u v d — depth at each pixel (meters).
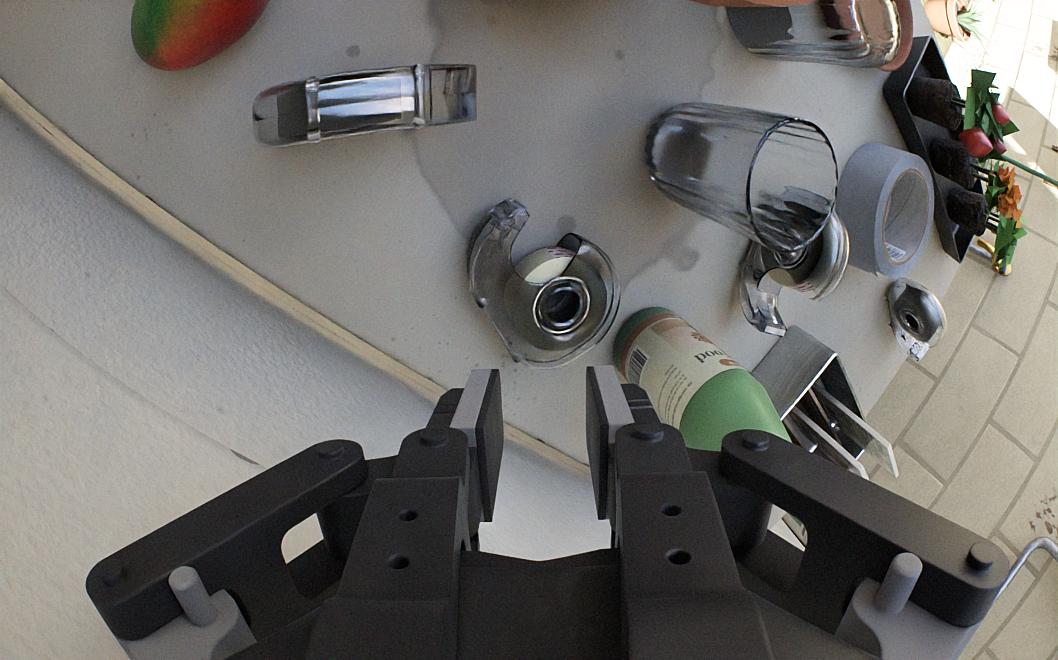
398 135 0.235
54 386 0.101
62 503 0.081
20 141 0.136
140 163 0.186
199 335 0.200
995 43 1.067
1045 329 0.765
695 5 0.247
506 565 0.059
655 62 0.258
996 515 0.722
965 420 0.901
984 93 0.233
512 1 0.219
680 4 0.244
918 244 0.347
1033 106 0.893
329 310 0.263
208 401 0.176
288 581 0.067
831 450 0.375
